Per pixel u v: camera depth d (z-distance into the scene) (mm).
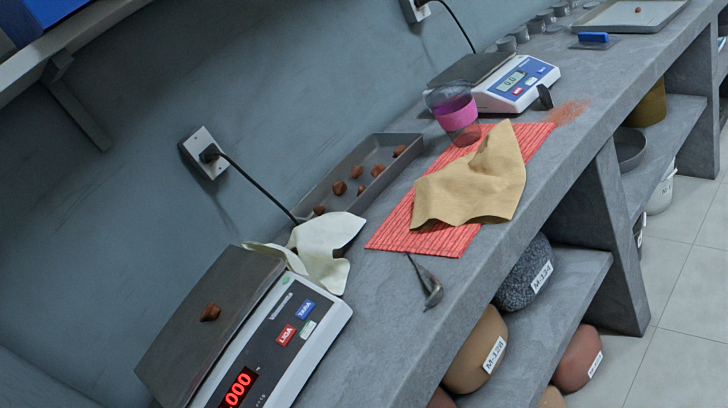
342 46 774
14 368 253
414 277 652
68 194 331
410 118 985
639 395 1517
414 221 699
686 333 1649
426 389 591
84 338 395
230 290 514
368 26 816
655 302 1734
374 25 831
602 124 905
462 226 706
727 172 2177
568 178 838
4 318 259
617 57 1072
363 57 840
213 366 466
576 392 1531
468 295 643
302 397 533
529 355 1080
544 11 1283
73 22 195
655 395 1515
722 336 1636
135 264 474
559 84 999
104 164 378
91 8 208
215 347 456
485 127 897
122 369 471
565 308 1156
